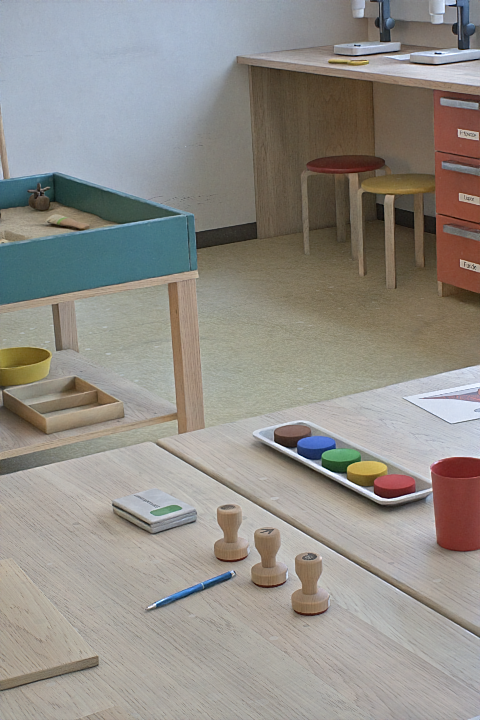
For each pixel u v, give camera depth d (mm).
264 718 1547
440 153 5264
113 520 2058
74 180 4200
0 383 4113
